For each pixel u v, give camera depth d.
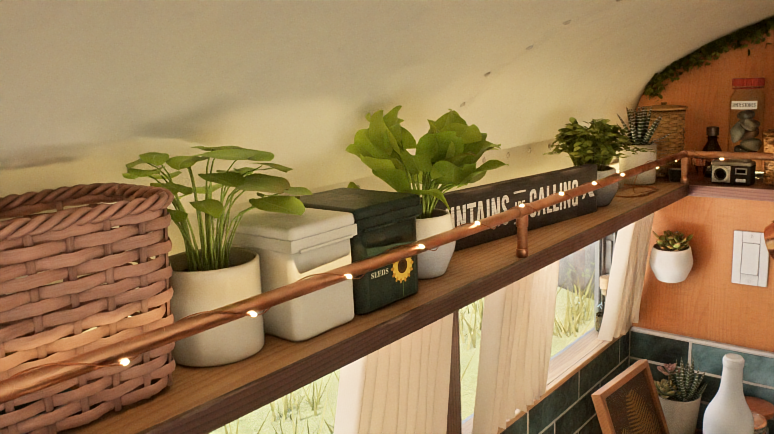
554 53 0.985
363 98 0.789
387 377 0.868
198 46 0.523
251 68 0.600
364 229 0.670
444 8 0.640
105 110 0.546
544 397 1.324
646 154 1.358
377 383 0.874
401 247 0.689
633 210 1.139
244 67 0.592
